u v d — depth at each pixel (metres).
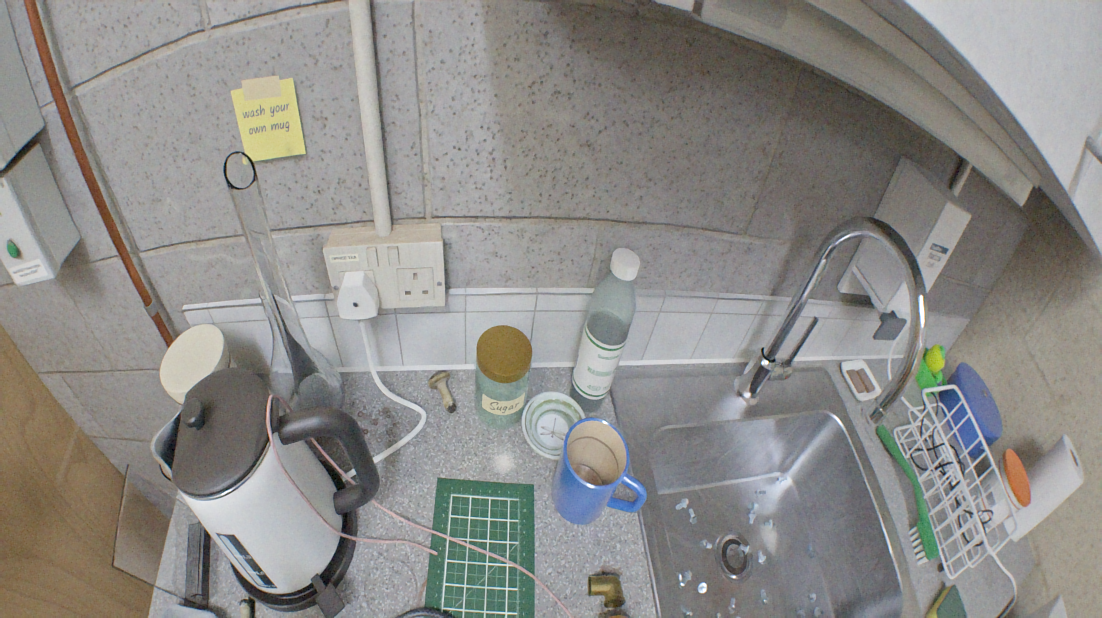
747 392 0.600
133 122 0.351
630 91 0.380
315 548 0.412
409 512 0.516
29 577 0.540
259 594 0.427
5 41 0.213
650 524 0.500
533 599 0.452
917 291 0.270
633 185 0.456
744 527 0.659
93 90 0.311
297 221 0.474
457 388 0.628
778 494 0.691
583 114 0.400
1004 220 0.389
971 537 0.405
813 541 0.622
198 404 0.308
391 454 0.563
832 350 0.656
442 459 0.560
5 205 0.297
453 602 0.450
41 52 0.239
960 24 0.063
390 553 0.485
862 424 0.578
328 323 0.577
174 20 0.290
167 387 0.445
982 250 0.454
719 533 0.656
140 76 0.319
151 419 0.748
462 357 0.636
